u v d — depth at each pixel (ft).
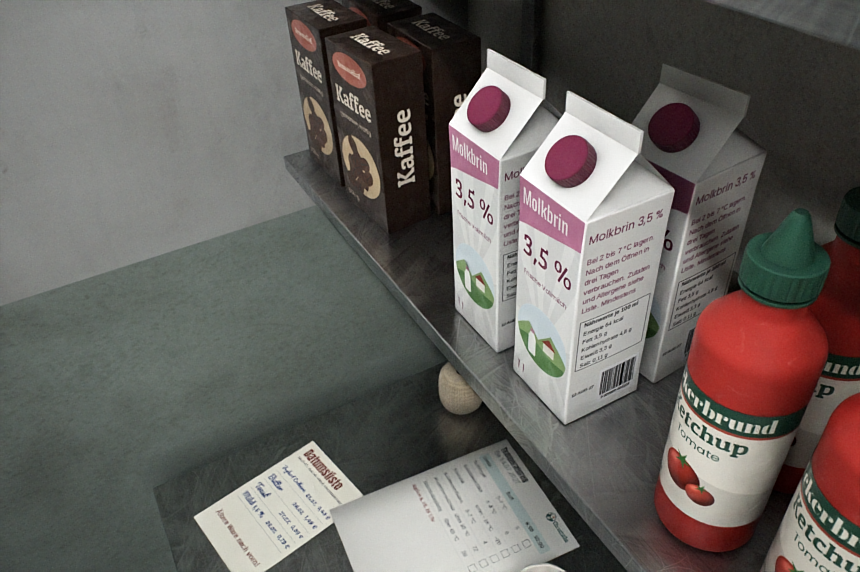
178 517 3.461
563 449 1.726
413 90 2.234
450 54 2.225
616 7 2.380
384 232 2.497
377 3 2.565
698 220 1.581
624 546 1.520
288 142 3.106
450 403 3.819
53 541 3.645
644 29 2.303
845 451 1.037
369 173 2.422
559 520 3.339
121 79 2.632
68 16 2.441
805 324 1.173
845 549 1.089
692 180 1.507
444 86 2.277
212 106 2.855
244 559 3.266
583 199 1.426
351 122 2.387
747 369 1.176
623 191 1.437
